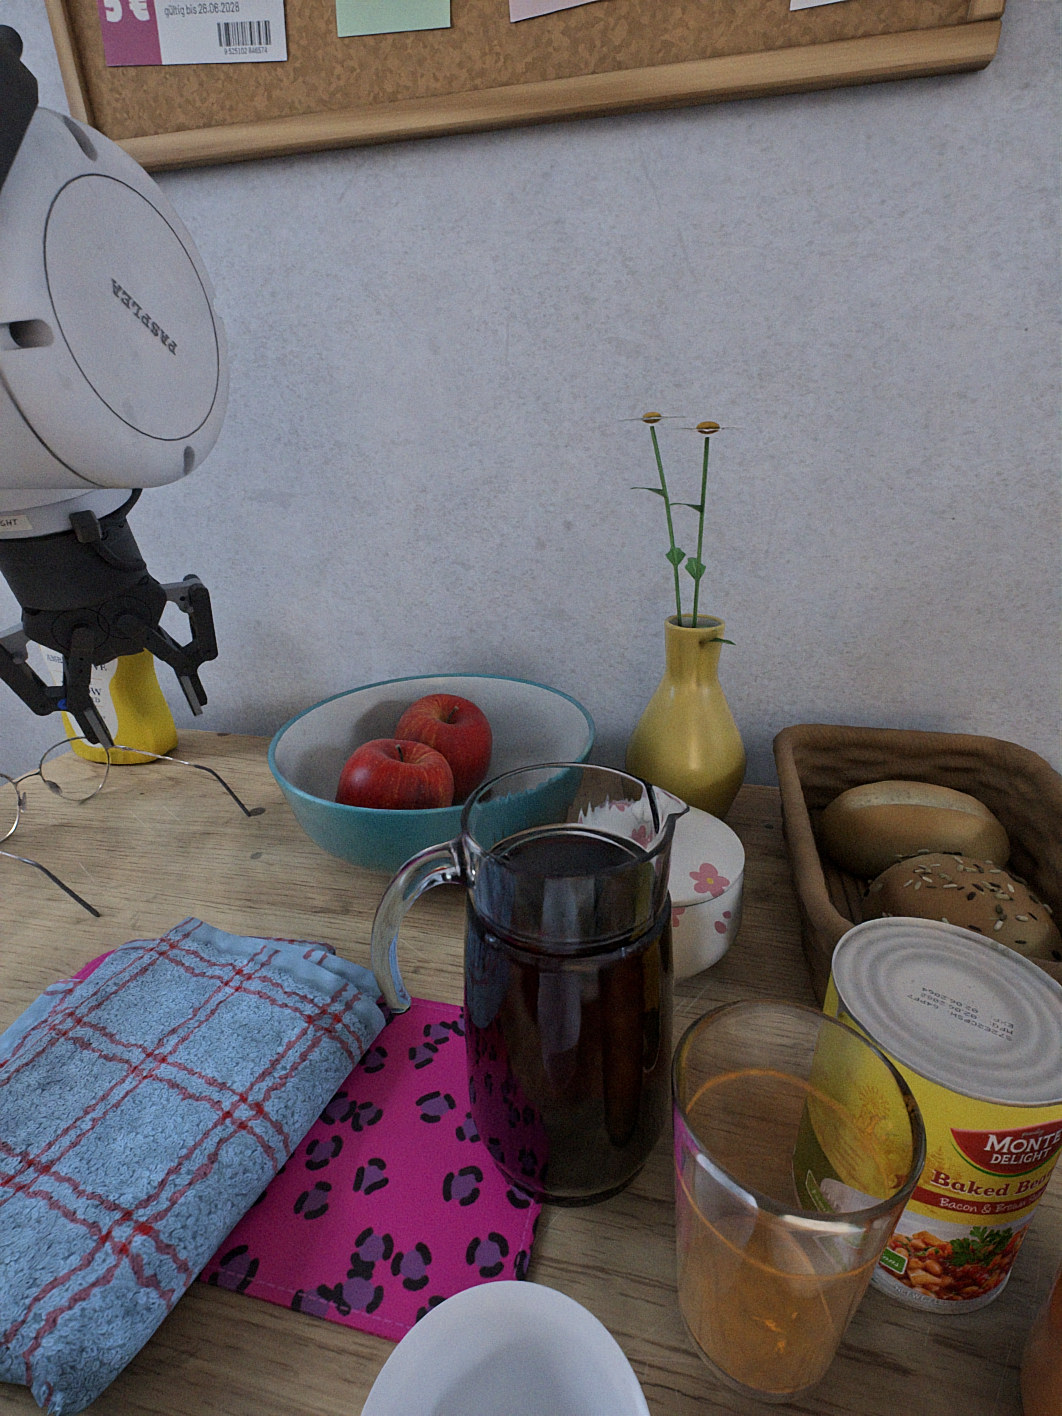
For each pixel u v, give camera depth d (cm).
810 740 48.8
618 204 44.2
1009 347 42.2
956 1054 20.3
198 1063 28.1
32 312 17.3
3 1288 20.5
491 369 49.9
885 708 52.6
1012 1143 19.3
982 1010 21.9
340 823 37.6
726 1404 20.7
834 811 43.2
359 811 36.5
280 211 49.2
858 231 41.7
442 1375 19.2
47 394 18.2
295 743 47.3
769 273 43.6
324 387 53.4
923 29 36.7
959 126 38.8
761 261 43.5
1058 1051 20.3
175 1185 23.6
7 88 15.8
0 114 15.8
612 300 46.3
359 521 57.0
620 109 41.5
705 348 46.1
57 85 49.5
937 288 41.9
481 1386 19.9
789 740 47.2
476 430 51.9
